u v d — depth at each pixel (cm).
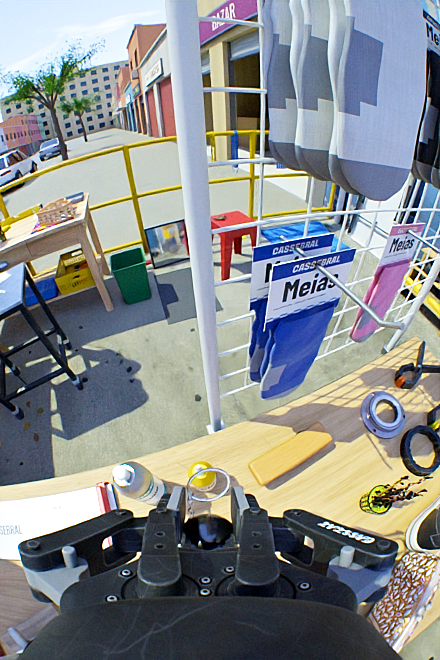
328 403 47.6
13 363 136.9
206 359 34.1
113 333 162.4
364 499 31.9
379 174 11.0
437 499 28.9
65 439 113.6
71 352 153.0
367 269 199.5
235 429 45.6
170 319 167.4
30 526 30.9
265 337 29.6
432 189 139.6
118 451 110.4
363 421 43.7
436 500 28.8
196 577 5.5
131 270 159.7
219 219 172.1
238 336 155.4
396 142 9.5
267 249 21.8
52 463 104.3
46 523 31.9
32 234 119.4
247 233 173.1
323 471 38.6
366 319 37.3
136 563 6.0
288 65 10.1
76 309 181.4
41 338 100.9
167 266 210.9
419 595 13.5
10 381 138.0
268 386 31.9
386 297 34.7
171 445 112.5
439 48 7.2
